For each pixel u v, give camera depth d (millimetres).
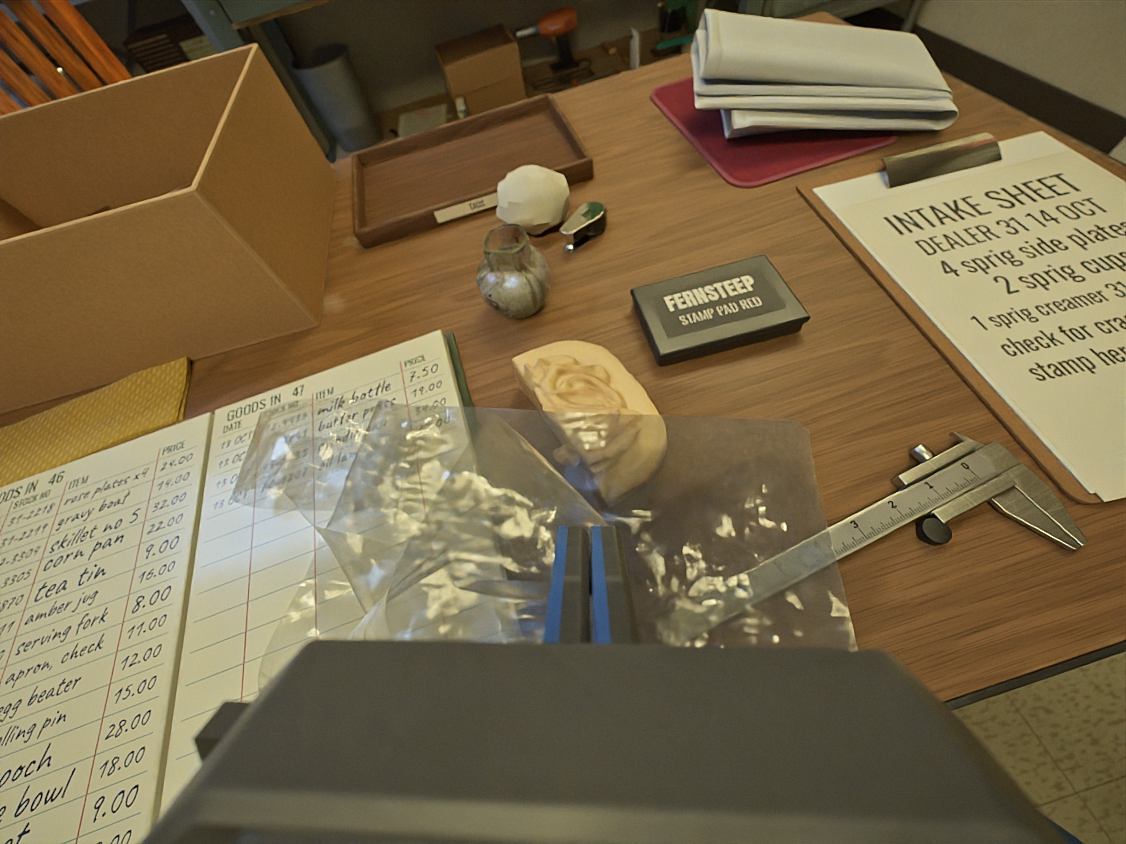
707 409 298
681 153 460
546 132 516
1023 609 215
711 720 55
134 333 367
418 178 506
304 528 280
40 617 276
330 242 473
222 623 256
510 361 347
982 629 213
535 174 387
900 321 312
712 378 311
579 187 456
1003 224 338
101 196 509
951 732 52
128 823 212
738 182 417
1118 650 202
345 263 449
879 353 301
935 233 344
